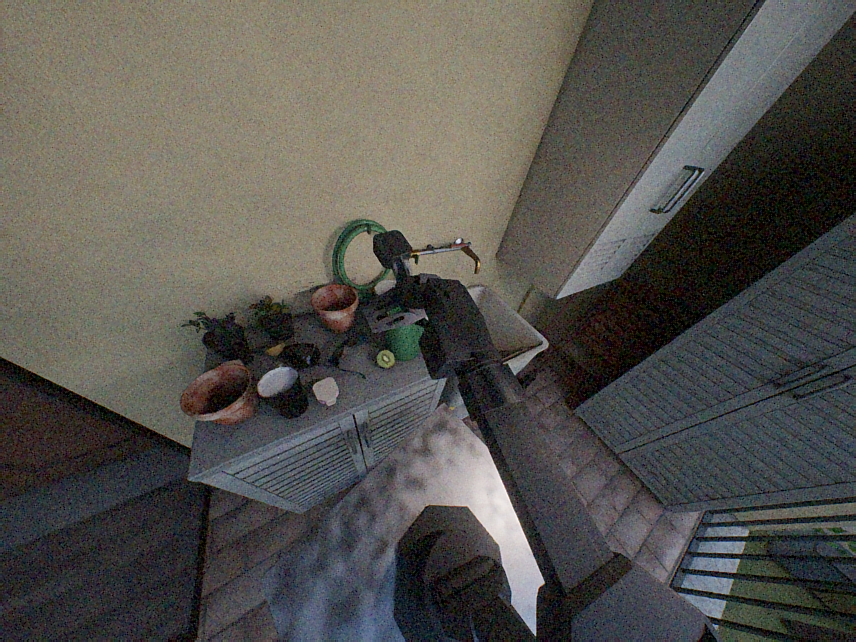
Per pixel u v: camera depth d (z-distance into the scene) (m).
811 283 0.732
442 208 0.807
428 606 0.330
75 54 0.329
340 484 1.021
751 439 0.926
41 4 0.298
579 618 0.108
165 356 0.679
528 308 1.835
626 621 0.109
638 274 1.423
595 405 1.468
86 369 0.601
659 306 1.331
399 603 0.372
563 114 0.732
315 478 0.804
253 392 0.509
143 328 0.602
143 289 0.547
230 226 0.548
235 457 0.477
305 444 0.590
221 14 0.363
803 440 0.821
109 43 0.336
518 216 0.971
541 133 0.801
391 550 0.421
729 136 0.702
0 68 0.311
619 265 1.026
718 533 1.241
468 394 0.186
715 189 1.089
